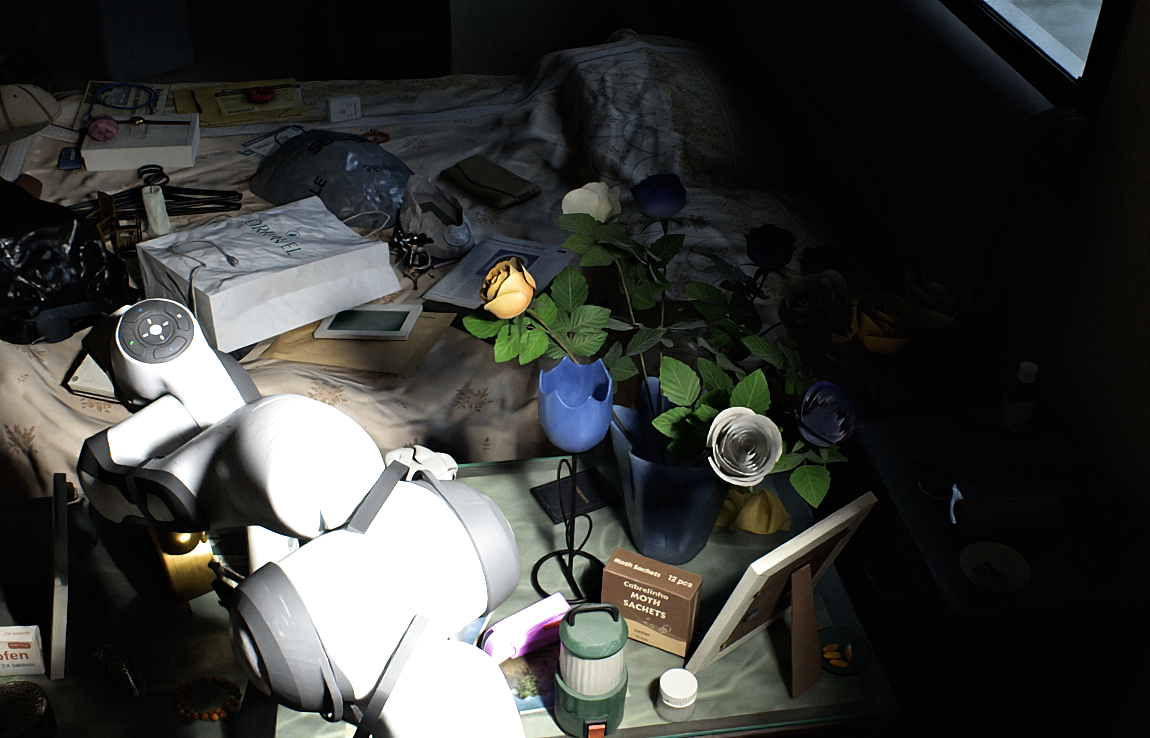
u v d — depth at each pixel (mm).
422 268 2626
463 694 845
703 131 3030
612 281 2677
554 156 3115
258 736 1335
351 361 2373
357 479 917
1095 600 1888
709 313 1546
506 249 2726
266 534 1476
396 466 950
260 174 2957
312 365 2401
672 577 1457
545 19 4264
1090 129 2024
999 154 2083
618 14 4009
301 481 900
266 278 2364
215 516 1019
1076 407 2223
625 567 1468
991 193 2122
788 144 3108
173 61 4703
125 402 1276
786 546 1316
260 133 3234
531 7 4232
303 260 2444
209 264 2389
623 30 3567
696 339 1575
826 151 2867
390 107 3392
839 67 2798
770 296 2383
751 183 2993
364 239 2623
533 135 3154
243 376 1219
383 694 845
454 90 3498
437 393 2357
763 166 3024
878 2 2608
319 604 848
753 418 1213
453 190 3018
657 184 1571
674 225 2598
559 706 1382
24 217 2443
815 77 2937
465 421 2288
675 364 1399
